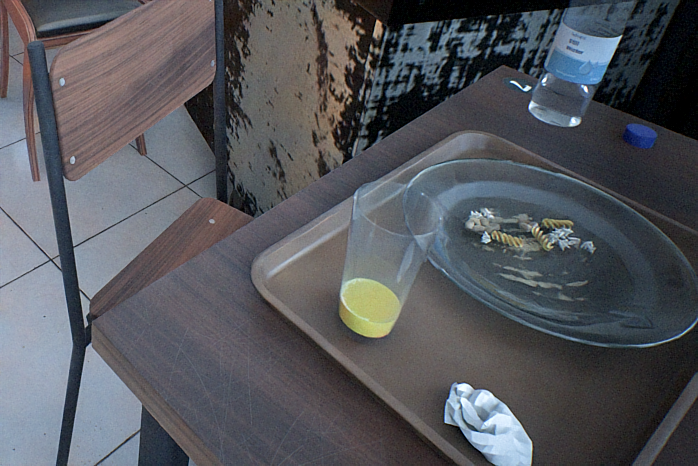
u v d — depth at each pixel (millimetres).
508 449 492
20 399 1453
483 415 517
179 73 1064
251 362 565
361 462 498
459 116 895
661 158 830
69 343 1576
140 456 680
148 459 667
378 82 1160
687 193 775
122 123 973
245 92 1667
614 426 526
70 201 1995
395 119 1213
